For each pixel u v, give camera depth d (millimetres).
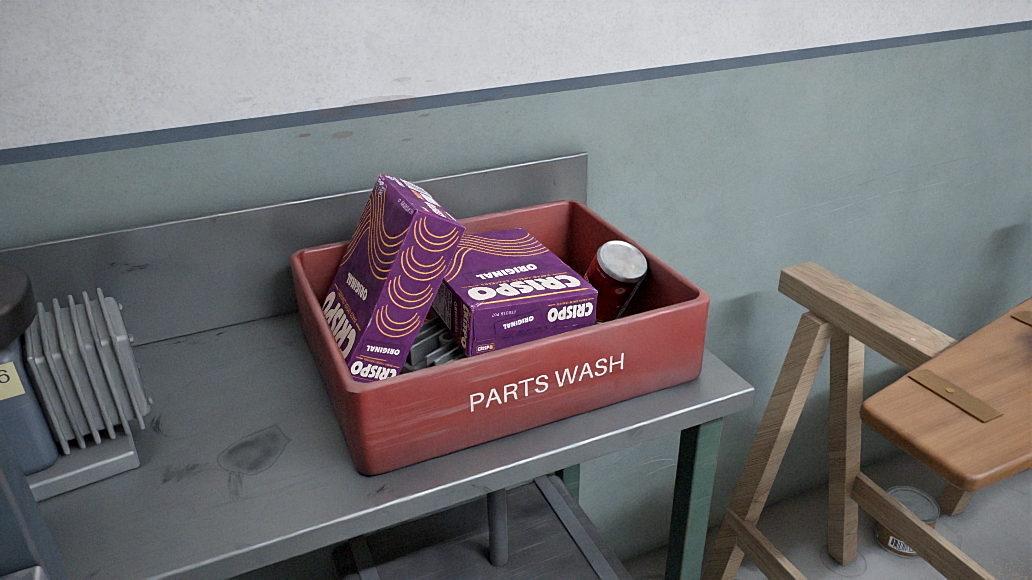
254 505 735
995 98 1506
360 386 716
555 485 1291
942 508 1793
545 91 1096
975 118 1508
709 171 1287
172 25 867
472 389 766
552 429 828
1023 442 879
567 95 1113
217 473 776
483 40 1025
